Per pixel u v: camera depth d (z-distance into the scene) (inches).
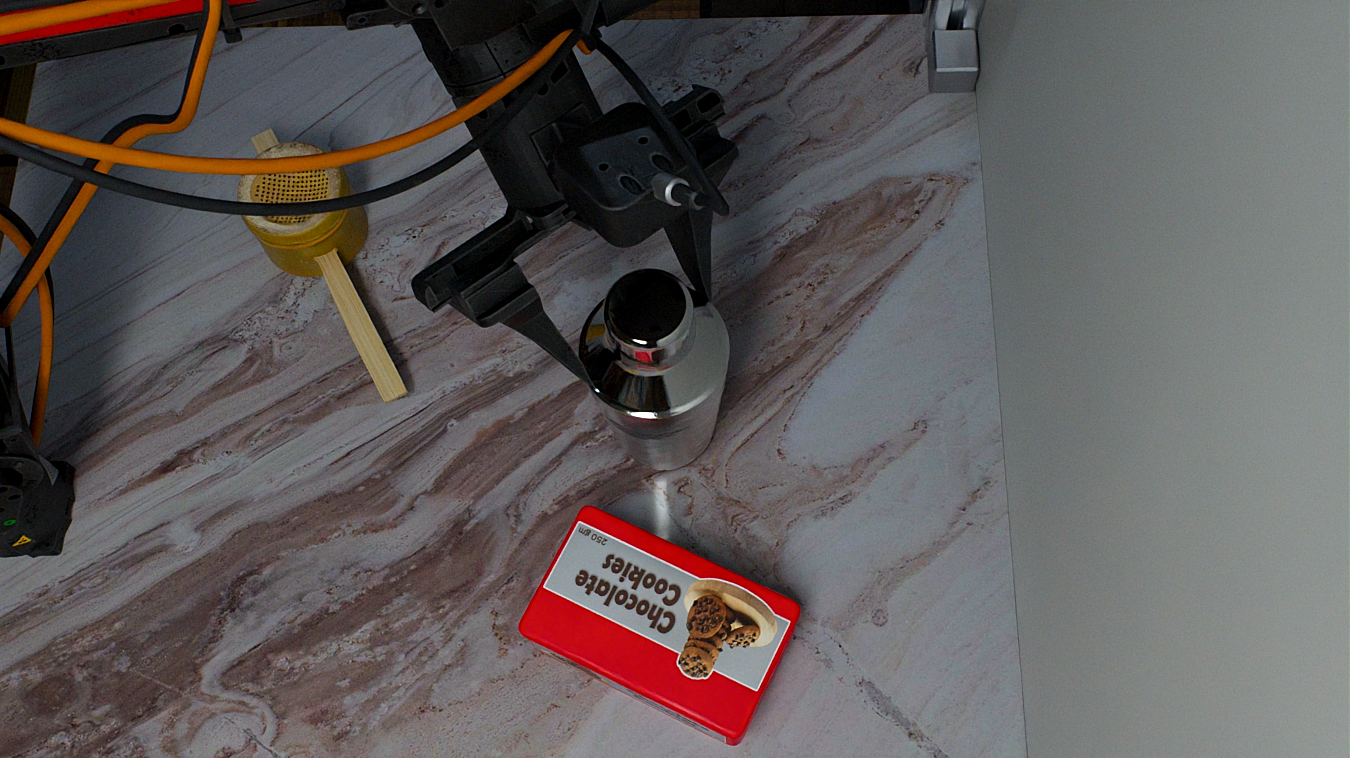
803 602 30.95
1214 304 17.81
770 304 33.48
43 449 33.05
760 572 31.23
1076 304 25.02
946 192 34.30
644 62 36.00
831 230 34.09
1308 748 14.99
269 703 30.72
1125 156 21.81
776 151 34.92
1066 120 25.66
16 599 31.81
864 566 31.16
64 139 17.88
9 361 27.76
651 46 36.16
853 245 33.92
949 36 34.61
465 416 32.85
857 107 35.25
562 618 29.12
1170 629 19.73
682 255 28.11
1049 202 27.09
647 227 22.75
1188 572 18.93
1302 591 15.11
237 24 20.42
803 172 34.68
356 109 35.91
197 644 31.25
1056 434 26.66
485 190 34.92
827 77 35.59
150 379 33.55
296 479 32.50
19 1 17.31
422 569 31.61
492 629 31.06
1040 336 27.99
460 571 31.55
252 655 31.11
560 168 22.69
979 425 32.18
